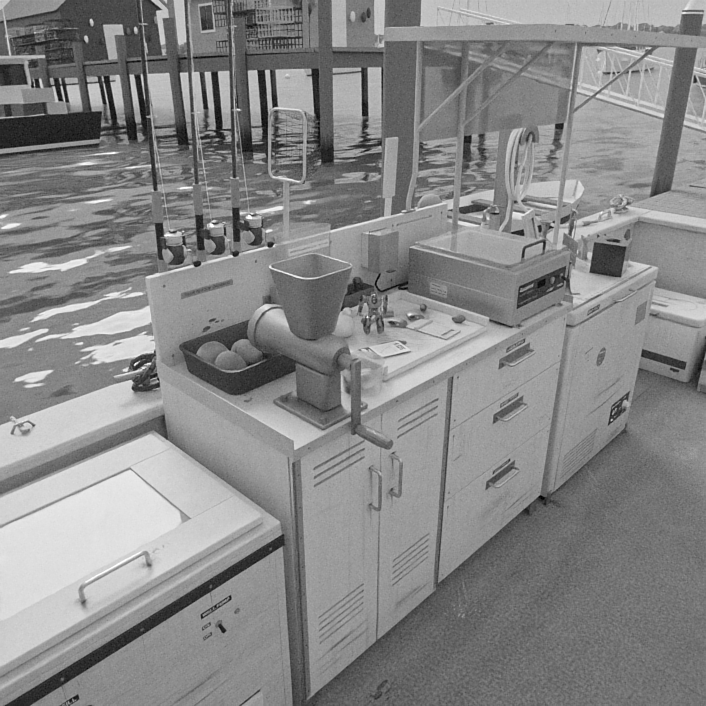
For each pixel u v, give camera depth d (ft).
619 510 8.545
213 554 4.462
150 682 4.291
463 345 6.218
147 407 5.919
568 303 7.260
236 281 6.043
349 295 6.825
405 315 6.758
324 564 5.345
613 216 12.862
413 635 6.711
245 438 5.040
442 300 7.085
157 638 4.218
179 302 5.661
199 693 4.689
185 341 5.830
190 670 4.544
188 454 5.875
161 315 5.569
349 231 6.933
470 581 7.404
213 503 4.857
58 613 3.882
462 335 6.284
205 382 5.521
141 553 4.190
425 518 6.358
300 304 4.609
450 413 6.065
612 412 9.542
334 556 5.415
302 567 5.121
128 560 4.130
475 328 6.443
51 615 3.867
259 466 5.019
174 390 5.673
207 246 5.576
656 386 11.733
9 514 4.721
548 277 6.829
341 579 5.599
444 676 6.259
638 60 8.593
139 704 4.277
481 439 6.719
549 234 11.551
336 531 5.327
